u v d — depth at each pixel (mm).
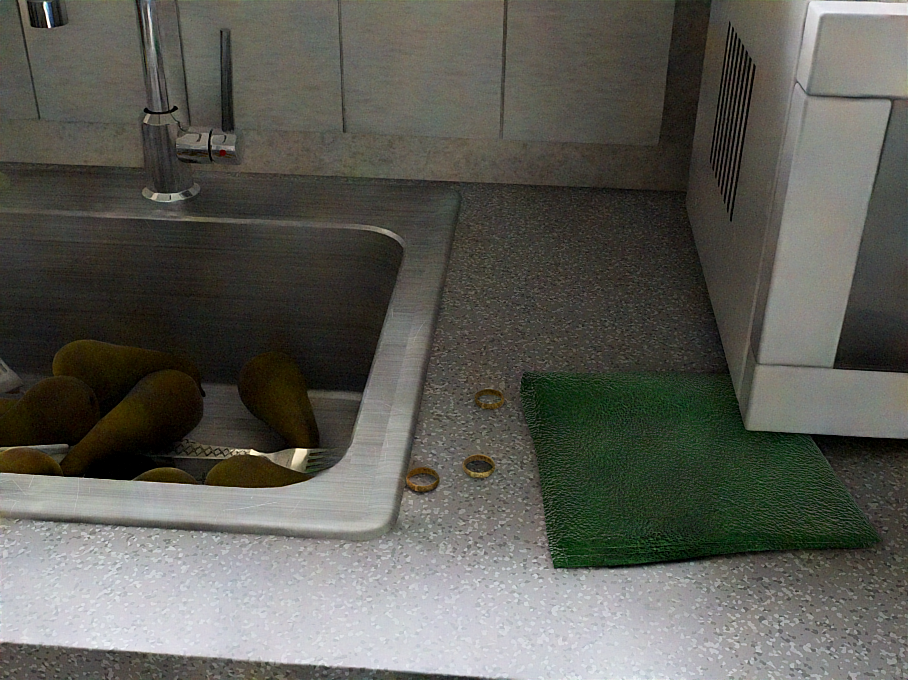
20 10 983
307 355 1002
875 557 578
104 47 994
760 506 606
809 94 549
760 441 661
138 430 893
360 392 1012
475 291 840
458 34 962
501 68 975
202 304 986
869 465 650
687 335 785
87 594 545
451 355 755
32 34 993
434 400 705
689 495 614
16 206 965
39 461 827
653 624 533
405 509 607
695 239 886
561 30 953
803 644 523
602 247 914
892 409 638
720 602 547
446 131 1009
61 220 960
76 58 1002
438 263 873
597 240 926
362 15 961
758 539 581
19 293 996
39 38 995
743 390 662
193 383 913
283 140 1035
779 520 595
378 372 729
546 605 543
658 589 554
